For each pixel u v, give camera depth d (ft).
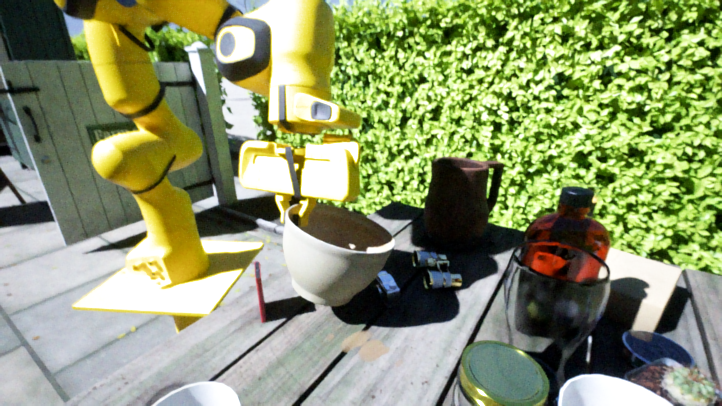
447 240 2.225
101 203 7.332
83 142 6.864
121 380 1.370
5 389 4.130
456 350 1.486
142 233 7.980
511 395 0.940
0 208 9.488
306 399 1.277
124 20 2.192
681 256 5.173
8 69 5.780
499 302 1.782
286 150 1.530
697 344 1.518
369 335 1.561
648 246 5.167
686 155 4.768
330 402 1.263
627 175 5.248
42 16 9.922
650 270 1.766
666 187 4.862
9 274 6.456
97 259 6.925
